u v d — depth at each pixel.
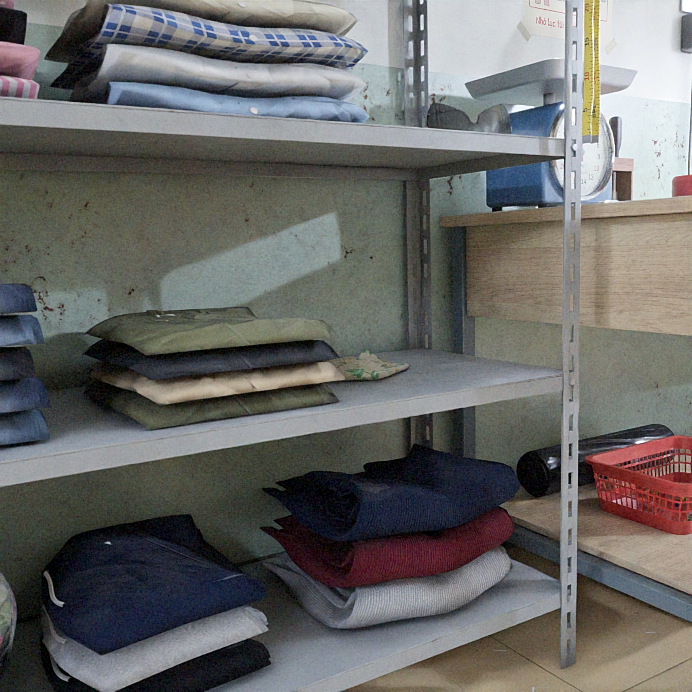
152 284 1.331
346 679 1.083
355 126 1.006
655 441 1.757
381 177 1.536
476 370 1.318
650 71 1.962
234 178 1.392
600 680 1.285
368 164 1.479
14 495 1.243
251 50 0.965
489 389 1.175
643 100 1.958
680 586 1.278
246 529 1.473
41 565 1.276
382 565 1.140
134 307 1.318
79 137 1.044
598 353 1.959
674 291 1.209
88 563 1.145
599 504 1.638
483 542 1.240
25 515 1.255
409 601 1.186
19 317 0.892
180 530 1.262
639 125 1.959
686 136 2.063
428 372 1.312
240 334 1.012
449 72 1.625
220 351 1.010
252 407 1.011
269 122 0.941
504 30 1.694
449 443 1.723
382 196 1.565
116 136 1.044
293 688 1.042
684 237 1.186
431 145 1.074
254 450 1.466
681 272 1.196
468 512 1.197
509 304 1.527
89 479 1.305
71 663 0.978
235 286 1.413
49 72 1.211
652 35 1.953
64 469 0.850
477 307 1.610
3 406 0.857
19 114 0.792
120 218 1.291
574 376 1.270
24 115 0.795
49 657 1.119
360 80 1.049
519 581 1.353
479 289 1.599
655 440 1.764
